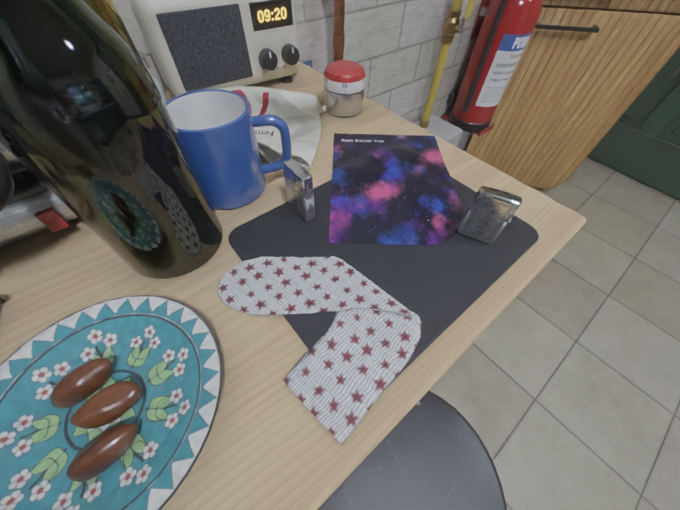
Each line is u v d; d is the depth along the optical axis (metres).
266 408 0.192
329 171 0.351
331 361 0.206
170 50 0.370
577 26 0.956
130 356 0.204
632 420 0.854
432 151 0.381
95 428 0.171
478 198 0.248
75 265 0.259
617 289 1.134
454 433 0.442
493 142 1.315
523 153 1.337
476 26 0.889
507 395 0.888
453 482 0.407
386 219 0.298
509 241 0.284
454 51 0.907
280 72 0.472
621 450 0.807
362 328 0.222
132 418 0.181
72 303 0.236
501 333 1.012
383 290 0.247
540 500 0.738
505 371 0.932
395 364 0.206
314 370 0.203
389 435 0.440
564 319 1.050
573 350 0.980
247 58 0.427
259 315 0.233
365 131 0.409
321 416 0.187
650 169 1.493
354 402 0.190
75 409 0.183
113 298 0.239
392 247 0.276
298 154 0.344
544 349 0.980
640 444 0.817
